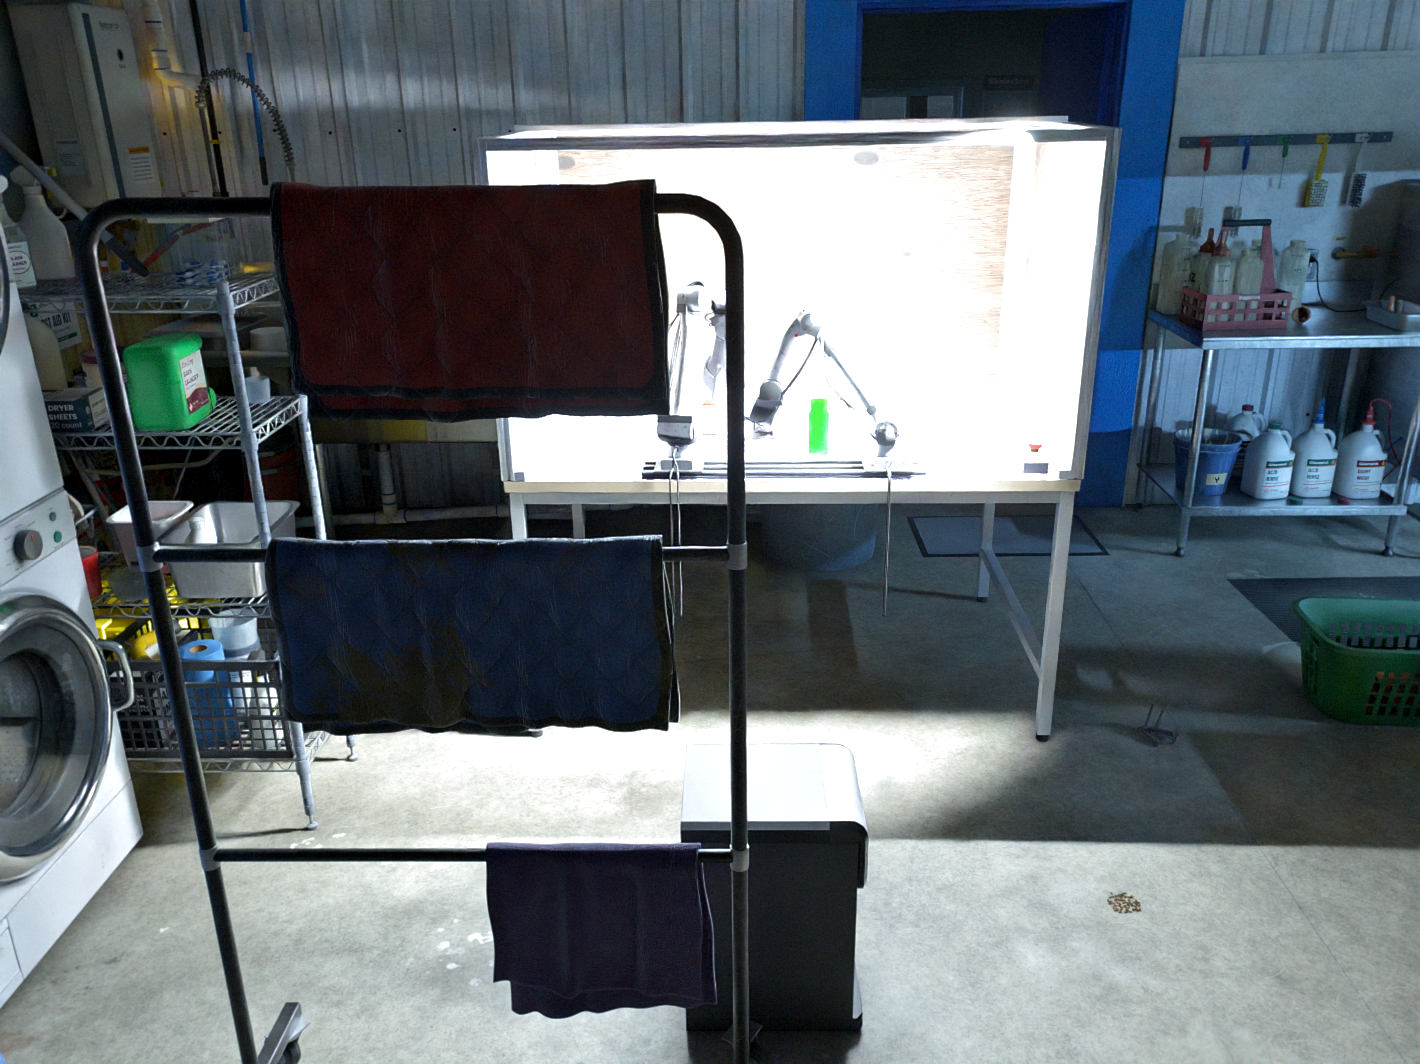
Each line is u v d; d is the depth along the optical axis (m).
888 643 4.007
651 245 1.535
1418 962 2.546
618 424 3.678
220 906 1.968
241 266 2.779
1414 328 4.360
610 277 1.565
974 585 4.459
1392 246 4.820
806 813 2.227
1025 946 2.598
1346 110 4.639
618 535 5.019
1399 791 3.146
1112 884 2.794
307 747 3.433
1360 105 4.632
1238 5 4.540
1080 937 2.624
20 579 2.511
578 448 3.438
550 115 4.757
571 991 1.972
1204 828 2.998
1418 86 4.602
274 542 1.723
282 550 1.715
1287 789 3.158
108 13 4.080
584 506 4.895
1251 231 4.813
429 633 1.751
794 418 3.712
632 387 1.600
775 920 2.267
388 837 3.012
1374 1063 2.291
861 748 3.376
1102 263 2.893
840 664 3.867
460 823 3.063
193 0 4.575
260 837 3.024
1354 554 4.693
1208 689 3.676
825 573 4.591
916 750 3.361
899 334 4.013
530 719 1.796
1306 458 4.627
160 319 4.892
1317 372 5.042
